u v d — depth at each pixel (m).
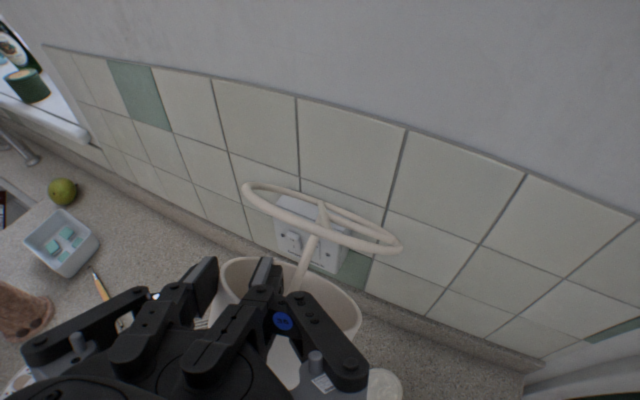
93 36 0.331
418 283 0.397
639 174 0.177
